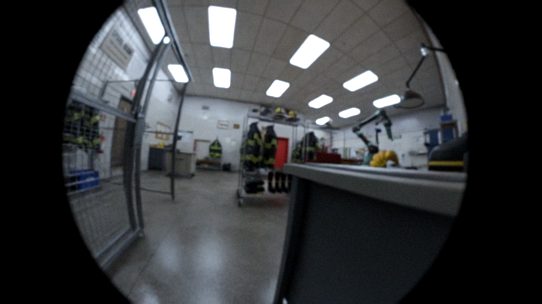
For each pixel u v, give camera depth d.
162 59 0.911
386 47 1.887
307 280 0.303
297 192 0.405
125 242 0.524
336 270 0.221
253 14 1.900
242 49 3.028
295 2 1.537
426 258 0.063
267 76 4.385
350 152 8.742
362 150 7.615
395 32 1.370
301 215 0.408
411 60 1.811
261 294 0.529
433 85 2.063
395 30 1.324
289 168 0.427
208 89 5.499
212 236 1.123
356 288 0.151
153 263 0.546
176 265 0.622
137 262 0.478
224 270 0.706
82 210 0.529
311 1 1.449
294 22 2.033
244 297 0.494
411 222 0.111
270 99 6.428
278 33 2.409
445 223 0.058
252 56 3.332
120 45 0.368
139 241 0.690
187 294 0.418
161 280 0.441
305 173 0.335
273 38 2.586
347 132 9.071
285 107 7.339
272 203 2.365
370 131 7.063
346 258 0.209
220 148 6.166
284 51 3.026
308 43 2.603
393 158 0.451
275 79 4.545
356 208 0.226
